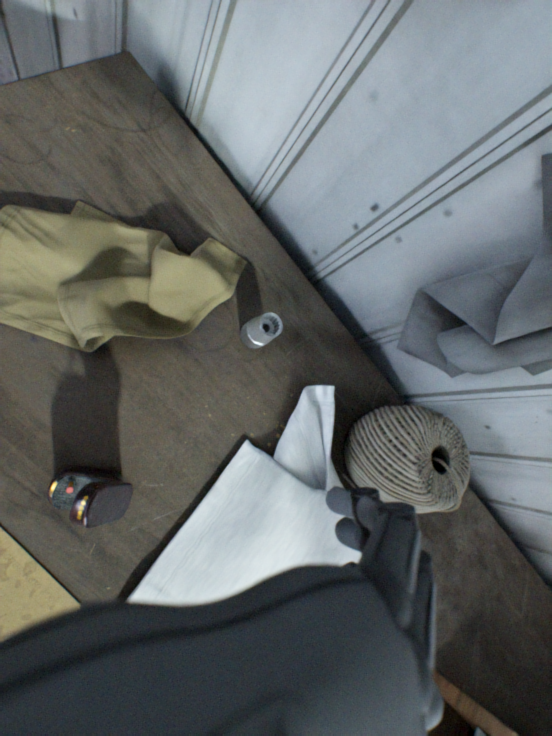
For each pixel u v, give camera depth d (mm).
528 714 468
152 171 330
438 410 469
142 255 305
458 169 254
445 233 297
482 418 424
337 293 438
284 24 266
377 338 441
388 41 233
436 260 319
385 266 361
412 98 246
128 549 271
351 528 139
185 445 305
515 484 471
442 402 445
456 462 332
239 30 292
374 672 57
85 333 251
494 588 475
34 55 510
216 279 321
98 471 255
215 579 289
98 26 390
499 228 267
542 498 454
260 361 354
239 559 295
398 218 310
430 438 318
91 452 269
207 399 321
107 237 295
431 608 93
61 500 220
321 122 298
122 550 269
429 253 319
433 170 269
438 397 444
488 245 281
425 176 276
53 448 258
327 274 422
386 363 471
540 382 337
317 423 357
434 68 227
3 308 255
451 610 429
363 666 56
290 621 56
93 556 259
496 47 202
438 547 436
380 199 314
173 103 397
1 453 242
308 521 331
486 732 325
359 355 423
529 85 204
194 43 327
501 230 267
